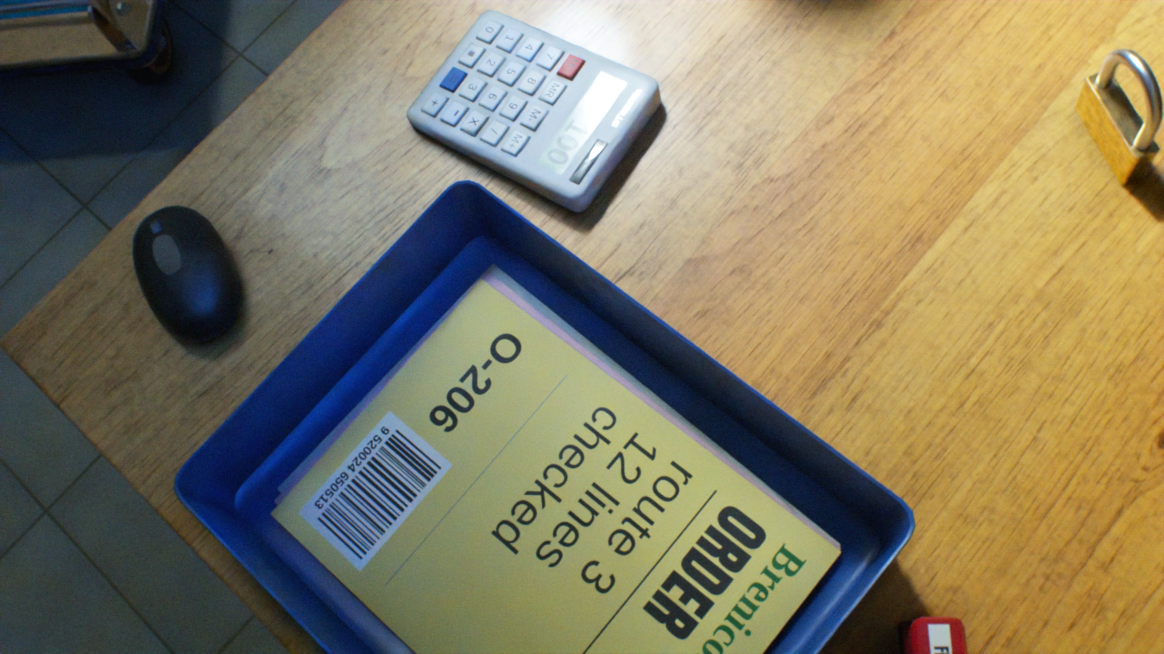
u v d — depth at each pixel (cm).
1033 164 68.7
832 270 68.4
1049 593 59.7
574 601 63.1
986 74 71.5
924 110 71.3
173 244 73.1
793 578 61.5
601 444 66.2
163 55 177.4
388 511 66.9
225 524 65.6
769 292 68.6
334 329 68.0
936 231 68.2
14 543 153.7
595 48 77.4
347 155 77.7
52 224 172.4
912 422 64.2
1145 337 63.7
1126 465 61.4
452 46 79.5
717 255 70.1
